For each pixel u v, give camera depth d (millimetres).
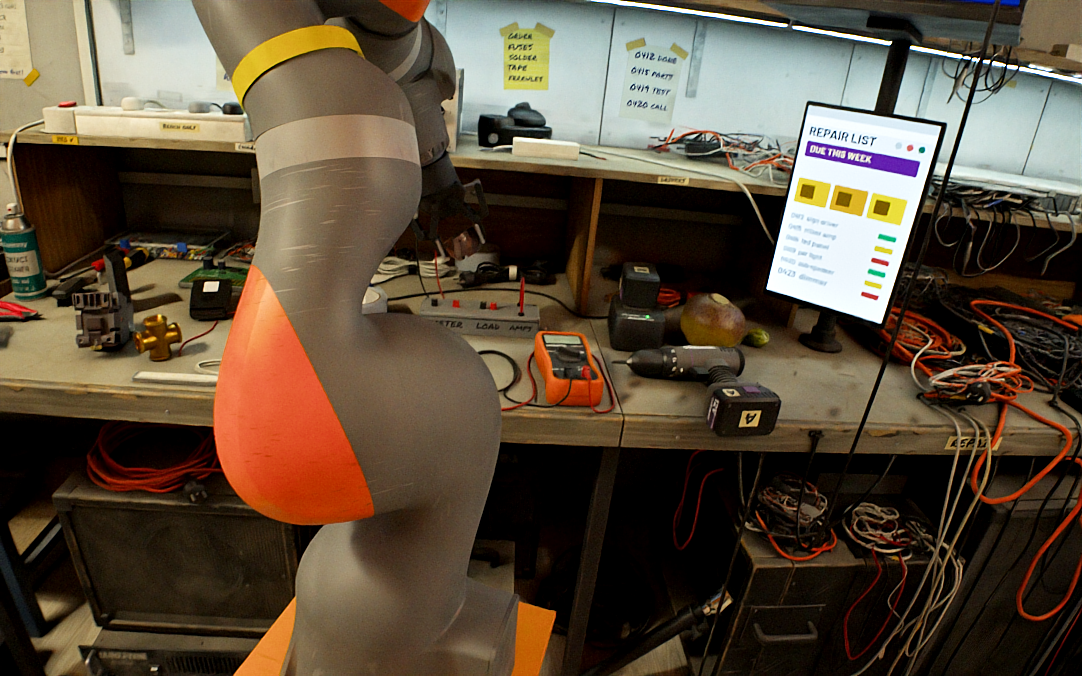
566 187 1533
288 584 1135
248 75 466
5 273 1181
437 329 529
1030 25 1435
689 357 1032
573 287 1377
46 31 1301
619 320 1116
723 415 879
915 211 1002
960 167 1507
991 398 1045
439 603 565
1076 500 1111
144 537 1065
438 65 816
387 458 462
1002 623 1301
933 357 1153
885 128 996
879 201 1034
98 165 1348
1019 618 1274
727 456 1340
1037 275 1721
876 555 1099
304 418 440
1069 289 1749
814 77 1458
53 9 1284
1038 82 1488
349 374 453
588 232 1220
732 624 1127
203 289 1130
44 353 923
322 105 458
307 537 1182
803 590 1093
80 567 1077
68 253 1265
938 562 1084
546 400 951
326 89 461
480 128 1266
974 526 1113
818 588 1094
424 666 572
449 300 1181
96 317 910
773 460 1281
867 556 1095
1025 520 1120
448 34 1371
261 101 468
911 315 1334
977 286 1723
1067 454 1024
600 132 1486
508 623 607
